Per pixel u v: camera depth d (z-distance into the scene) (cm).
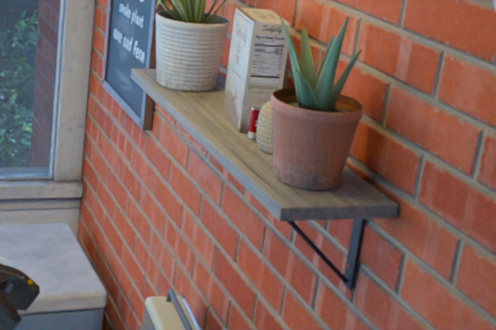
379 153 132.2
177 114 159.5
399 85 128.1
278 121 127.8
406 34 126.6
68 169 299.4
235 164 136.0
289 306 159.1
